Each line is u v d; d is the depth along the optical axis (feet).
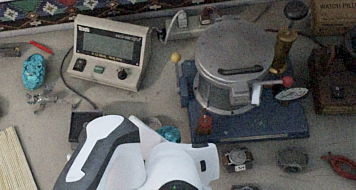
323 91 3.329
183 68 3.850
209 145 2.630
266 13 3.958
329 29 3.649
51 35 4.359
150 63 3.981
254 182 3.332
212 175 2.631
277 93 3.233
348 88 3.299
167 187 2.165
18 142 3.873
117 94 3.912
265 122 3.418
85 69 3.945
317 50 3.478
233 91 3.060
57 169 3.715
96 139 2.223
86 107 3.919
